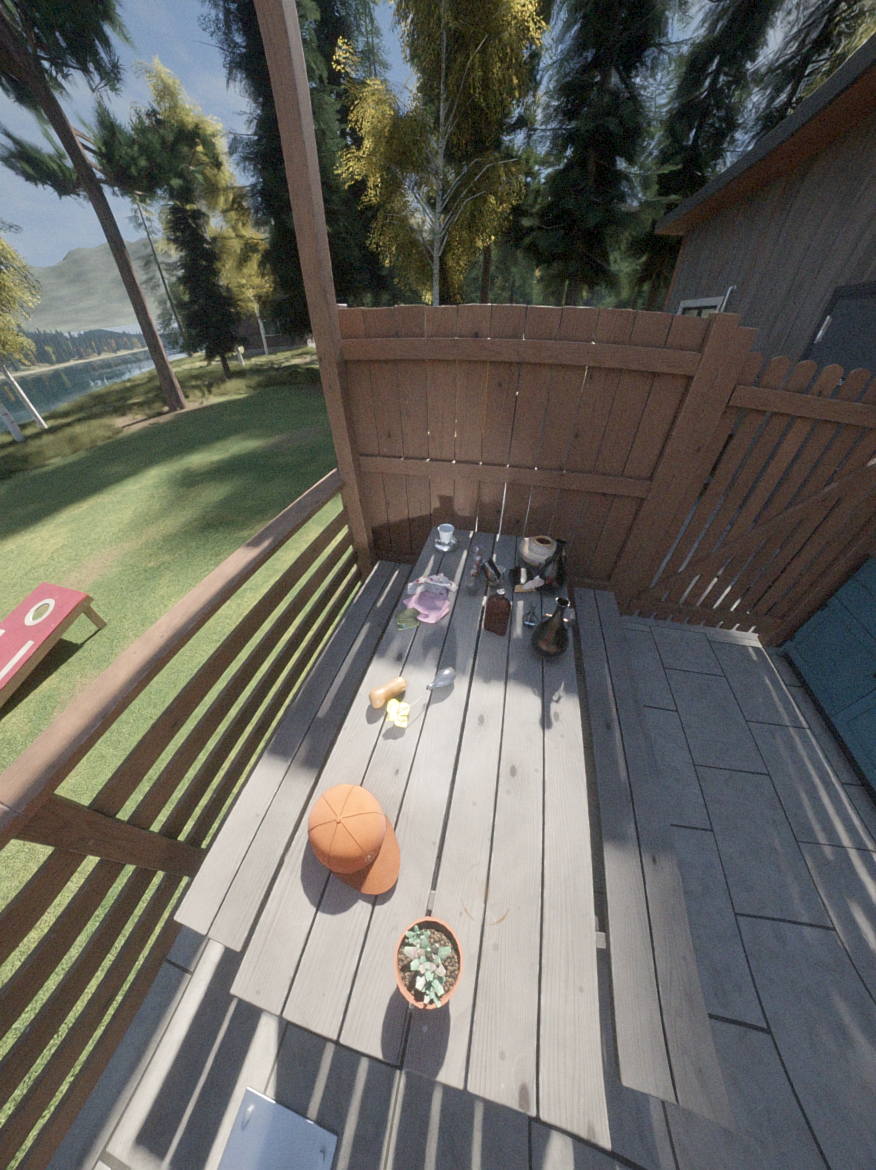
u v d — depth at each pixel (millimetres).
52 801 590
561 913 624
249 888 854
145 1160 700
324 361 1339
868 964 926
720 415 1302
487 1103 755
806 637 1782
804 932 994
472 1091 436
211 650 2061
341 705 1329
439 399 1574
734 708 1727
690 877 1161
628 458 1558
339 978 543
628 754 1165
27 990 573
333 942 586
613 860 915
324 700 1345
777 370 1173
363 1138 714
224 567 1133
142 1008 863
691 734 1626
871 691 1359
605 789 1075
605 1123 413
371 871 668
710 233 3948
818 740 1550
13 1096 765
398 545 2253
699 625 2225
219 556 2886
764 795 1372
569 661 1136
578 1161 694
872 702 1343
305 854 706
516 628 1258
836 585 1657
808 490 1429
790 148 2299
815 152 2332
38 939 962
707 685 1850
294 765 1139
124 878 1124
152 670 802
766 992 892
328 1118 734
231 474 4440
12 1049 576
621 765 1136
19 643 1787
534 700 1022
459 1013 509
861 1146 726
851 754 1441
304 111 838
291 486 4059
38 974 586
